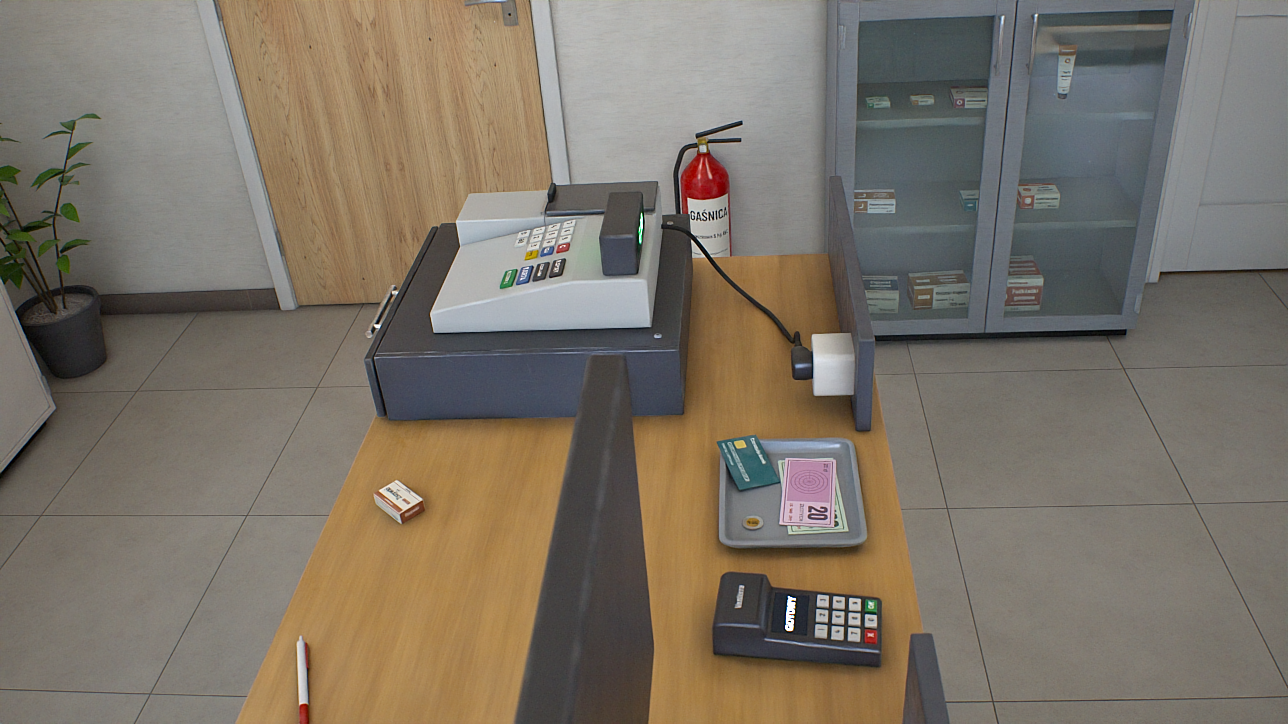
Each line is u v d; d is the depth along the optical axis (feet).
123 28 10.897
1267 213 11.327
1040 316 10.610
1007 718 7.128
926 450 9.550
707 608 3.908
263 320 12.380
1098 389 10.108
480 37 10.731
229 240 12.150
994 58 9.284
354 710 3.628
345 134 11.380
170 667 8.034
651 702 3.573
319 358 11.592
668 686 3.624
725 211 11.050
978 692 7.326
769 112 10.940
